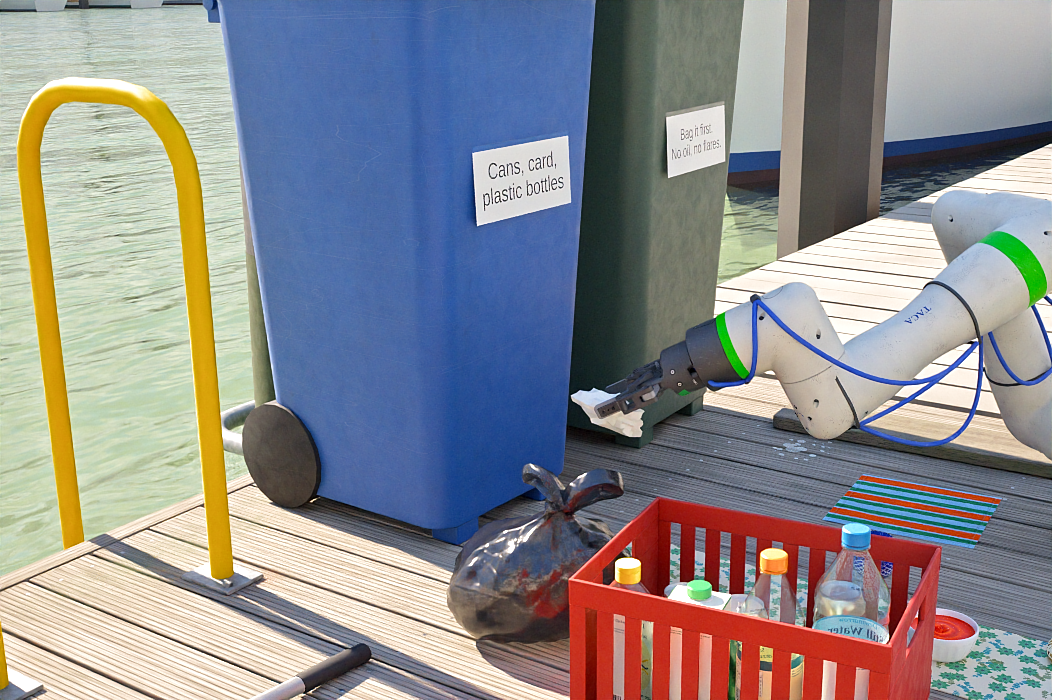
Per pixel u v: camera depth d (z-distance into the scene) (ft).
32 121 7.054
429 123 6.608
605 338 8.679
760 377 10.455
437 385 7.100
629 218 8.337
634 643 5.370
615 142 8.206
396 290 7.023
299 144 7.157
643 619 5.316
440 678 6.095
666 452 8.885
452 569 7.198
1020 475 8.391
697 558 7.265
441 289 6.917
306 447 7.803
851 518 7.765
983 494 8.106
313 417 7.737
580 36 7.383
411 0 6.408
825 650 4.980
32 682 6.059
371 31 6.611
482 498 7.561
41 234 7.311
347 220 7.098
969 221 6.810
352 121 6.867
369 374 7.338
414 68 6.520
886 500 8.029
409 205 6.791
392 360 7.194
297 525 7.800
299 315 7.556
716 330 6.208
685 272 8.984
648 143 8.200
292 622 6.640
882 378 5.983
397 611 6.743
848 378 6.145
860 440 8.952
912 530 7.596
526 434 7.785
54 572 7.240
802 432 9.182
